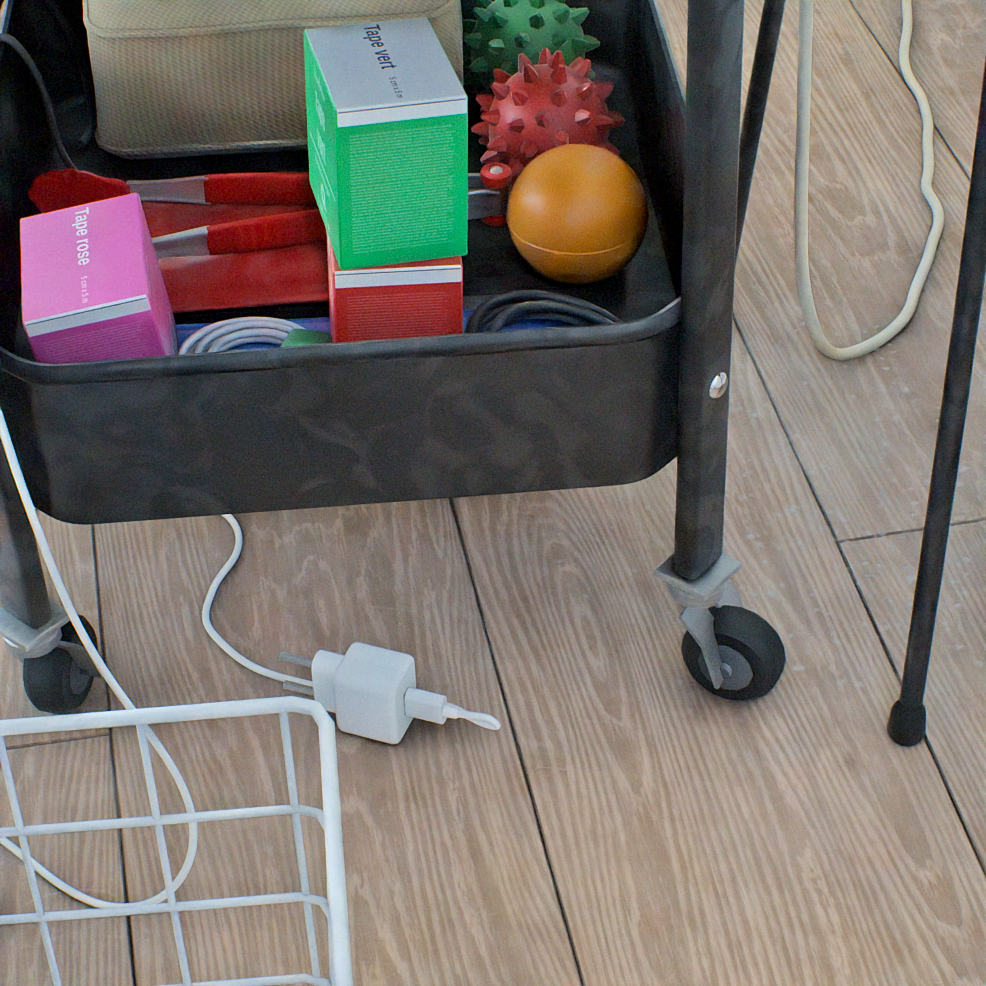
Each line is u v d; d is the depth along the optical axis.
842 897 1.018
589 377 0.989
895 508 1.222
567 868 1.036
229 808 1.070
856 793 1.066
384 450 1.005
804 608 1.164
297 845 0.885
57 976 0.917
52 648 1.068
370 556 1.204
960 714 1.103
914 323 1.350
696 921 1.010
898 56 1.598
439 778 1.081
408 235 0.981
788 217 1.441
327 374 0.976
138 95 1.207
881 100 1.551
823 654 1.138
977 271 0.960
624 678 1.129
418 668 1.139
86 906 1.025
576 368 0.985
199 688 1.132
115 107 1.213
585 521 1.221
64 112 1.296
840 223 1.434
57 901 1.028
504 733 1.103
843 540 1.204
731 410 1.291
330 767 0.815
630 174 1.115
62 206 1.171
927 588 1.044
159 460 0.998
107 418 0.981
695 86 0.905
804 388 1.305
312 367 0.973
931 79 1.572
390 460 1.009
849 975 0.983
